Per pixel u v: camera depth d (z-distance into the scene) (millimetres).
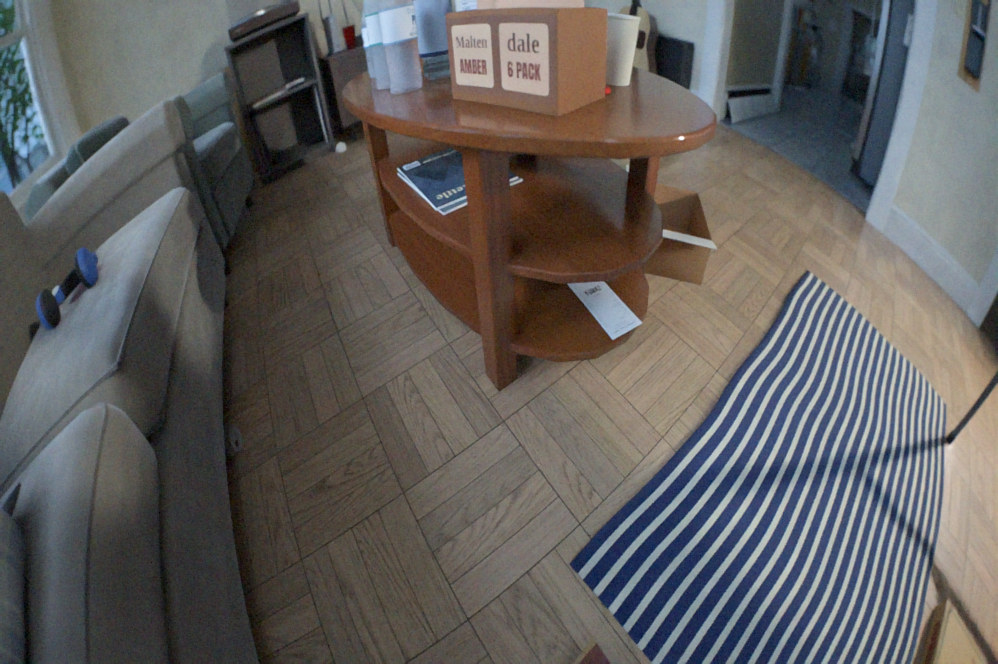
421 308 930
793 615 389
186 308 574
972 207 584
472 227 556
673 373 743
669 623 435
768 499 528
